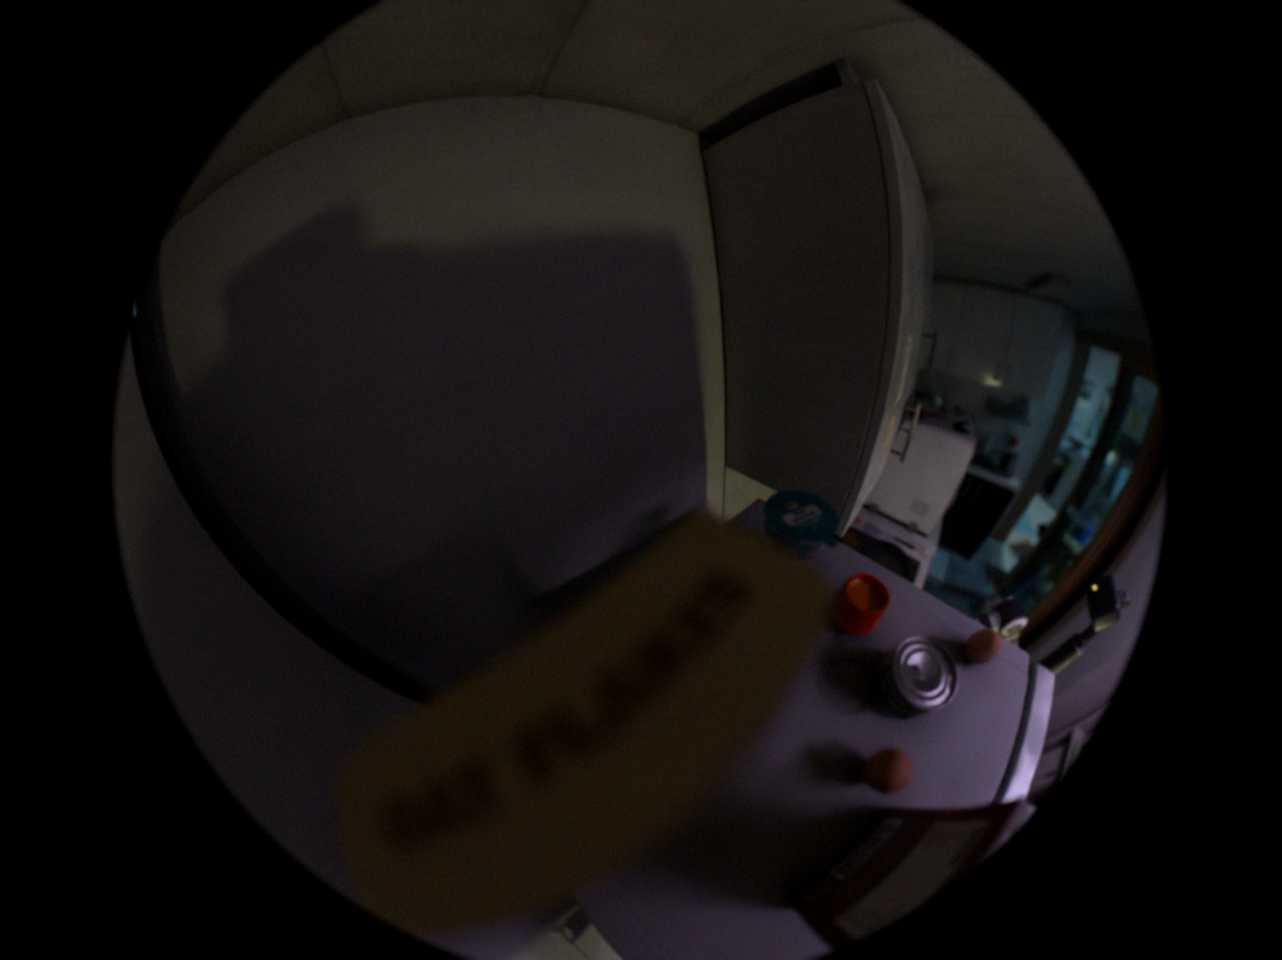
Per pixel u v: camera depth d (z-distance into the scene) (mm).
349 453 221
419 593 325
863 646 212
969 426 741
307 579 206
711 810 117
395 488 268
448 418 284
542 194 233
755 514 449
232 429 108
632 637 71
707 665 60
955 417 784
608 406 408
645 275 354
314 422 183
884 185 148
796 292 320
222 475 103
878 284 220
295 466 177
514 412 331
